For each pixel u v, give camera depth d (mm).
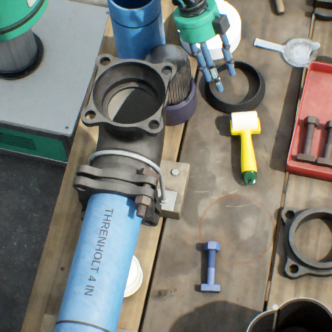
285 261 2210
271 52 2464
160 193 2247
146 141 2071
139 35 2229
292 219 2235
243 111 2380
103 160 2068
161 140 2107
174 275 2210
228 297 2180
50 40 3092
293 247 2182
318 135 2345
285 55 2456
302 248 2222
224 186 2303
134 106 2157
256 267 2208
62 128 2946
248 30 2498
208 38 2106
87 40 3085
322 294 2171
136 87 2103
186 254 2231
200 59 2217
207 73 2245
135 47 2274
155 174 2040
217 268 2212
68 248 2254
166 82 2026
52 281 2219
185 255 2230
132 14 2152
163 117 2070
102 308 1933
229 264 2215
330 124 2320
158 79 2056
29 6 2661
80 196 2078
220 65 2420
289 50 2444
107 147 2080
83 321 1913
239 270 2207
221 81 2434
